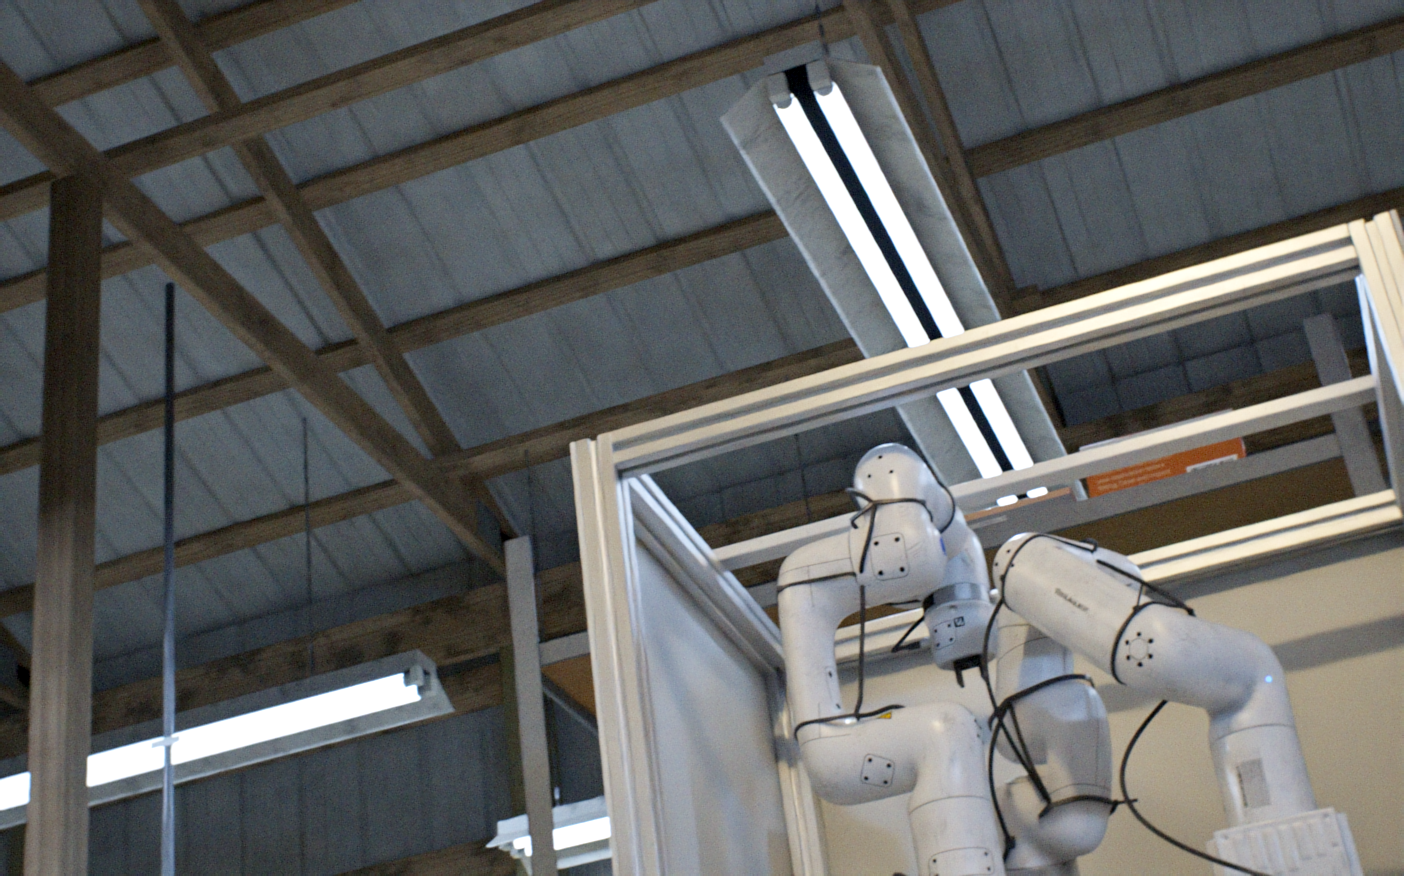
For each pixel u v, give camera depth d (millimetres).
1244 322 7012
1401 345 2044
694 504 7483
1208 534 3017
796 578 2205
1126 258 6814
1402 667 2585
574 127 6472
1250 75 6310
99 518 7567
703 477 7450
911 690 2780
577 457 2297
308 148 6515
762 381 6775
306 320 6967
